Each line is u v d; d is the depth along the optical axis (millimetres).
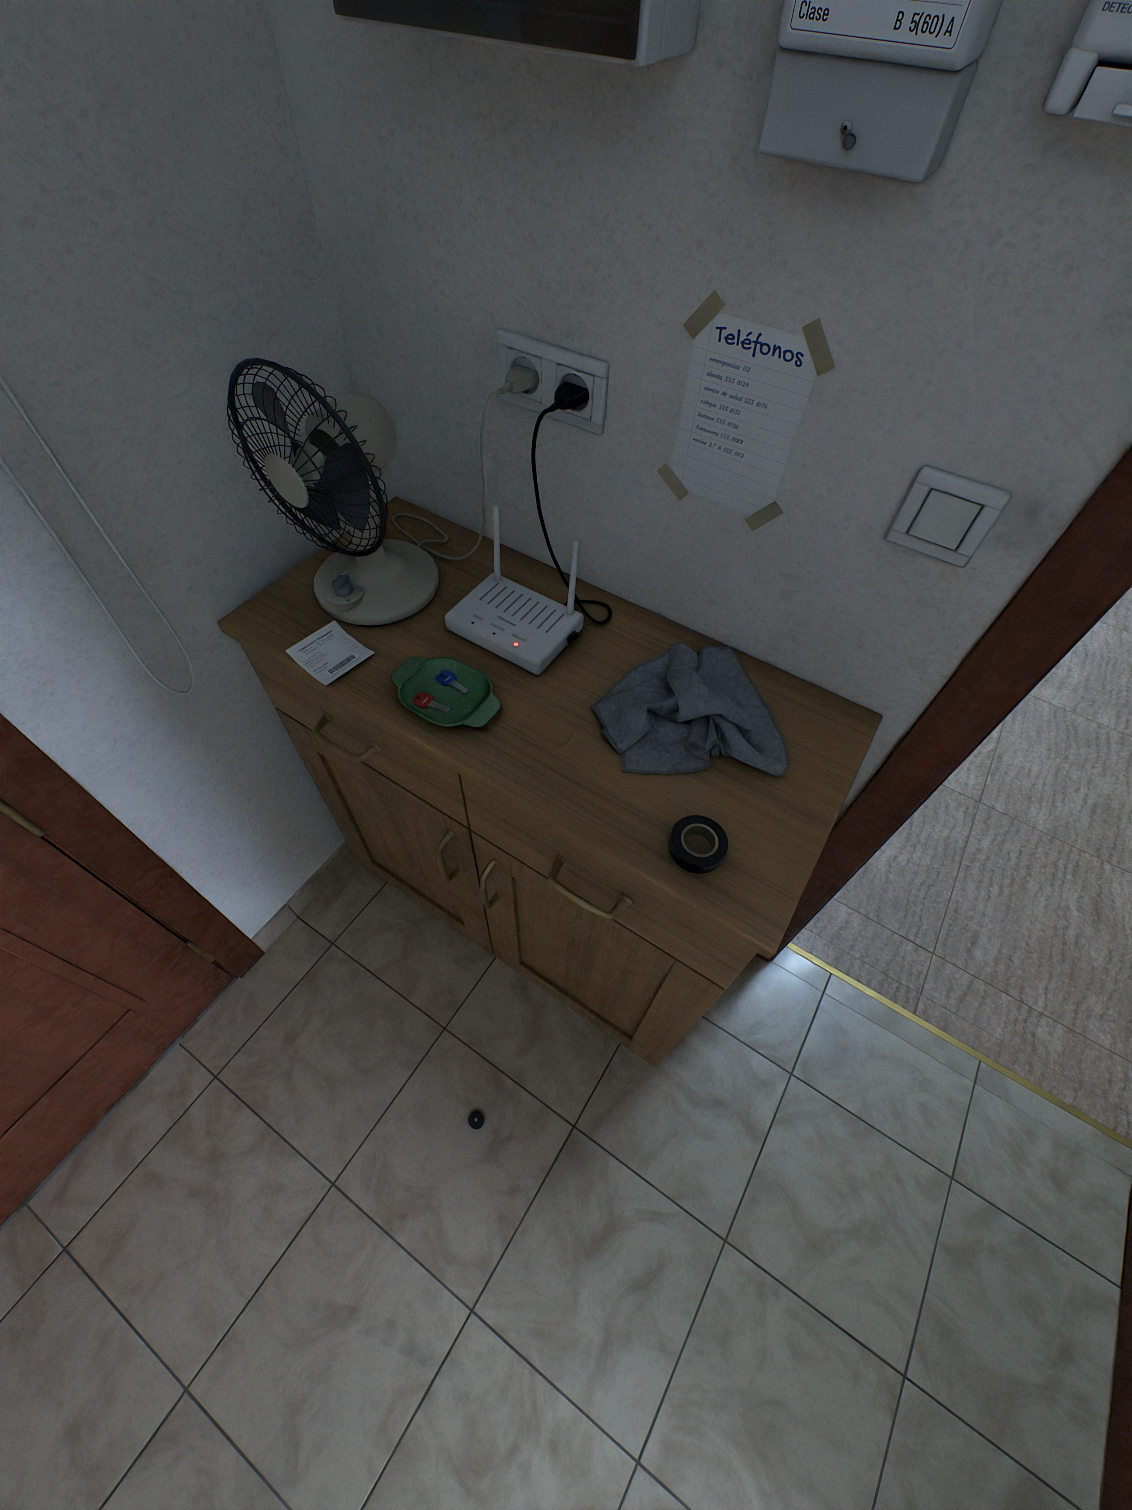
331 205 771
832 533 703
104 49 570
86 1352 1071
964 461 586
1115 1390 1067
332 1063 1336
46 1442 1010
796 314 581
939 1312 1131
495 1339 1094
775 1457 1022
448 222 704
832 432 632
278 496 812
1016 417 543
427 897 1404
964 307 514
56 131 568
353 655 861
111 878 993
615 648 883
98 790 912
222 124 670
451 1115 1287
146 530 799
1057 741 1889
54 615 754
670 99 527
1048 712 1954
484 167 644
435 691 824
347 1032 1372
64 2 537
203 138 661
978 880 1620
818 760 781
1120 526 547
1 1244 1150
